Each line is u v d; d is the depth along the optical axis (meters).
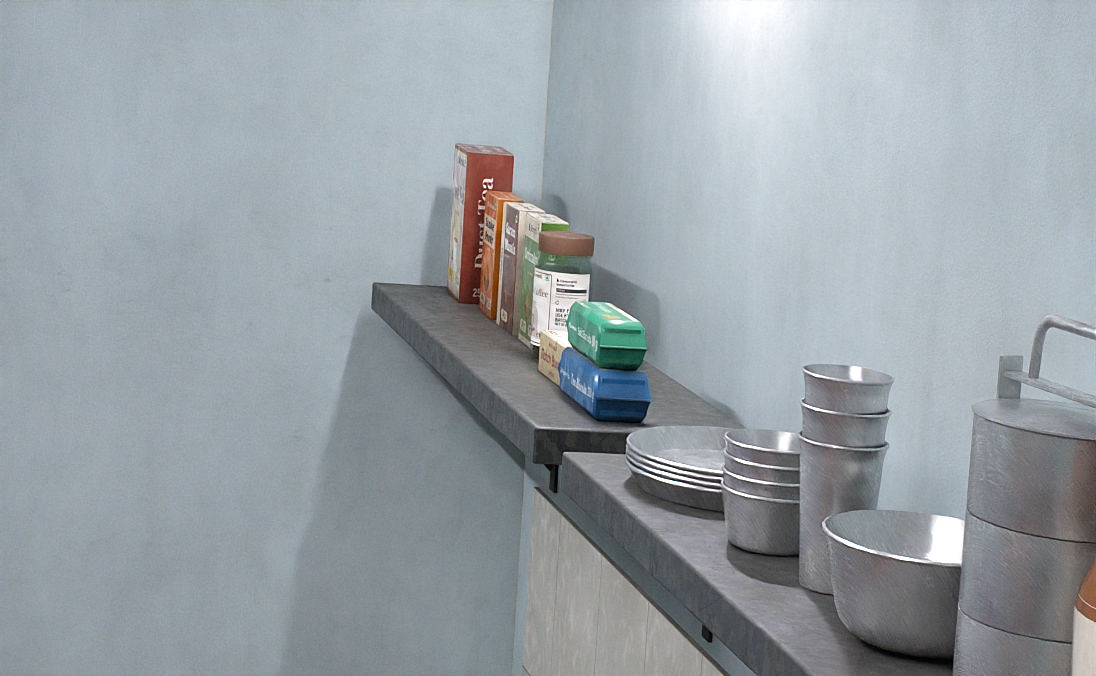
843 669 1.701
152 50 3.234
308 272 3.321
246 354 3.313
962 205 2.043
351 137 3.314
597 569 3.032
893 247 2.181
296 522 3.358
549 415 2.497
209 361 3.301
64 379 3.256
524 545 3.413
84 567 3.292
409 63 3.322
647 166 2.909
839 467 1.879
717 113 2.666
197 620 3.339
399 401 3.374
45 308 3.239
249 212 3.291
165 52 3.238
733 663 2.556
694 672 2.656
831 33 2.345
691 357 2.724
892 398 2.172
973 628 1.578
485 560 3.432
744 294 2.561
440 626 3.427
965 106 2.043
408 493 3.393
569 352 2.595
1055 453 1.534
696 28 2.746
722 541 2.036
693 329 2.721
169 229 3.267
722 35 2.658
